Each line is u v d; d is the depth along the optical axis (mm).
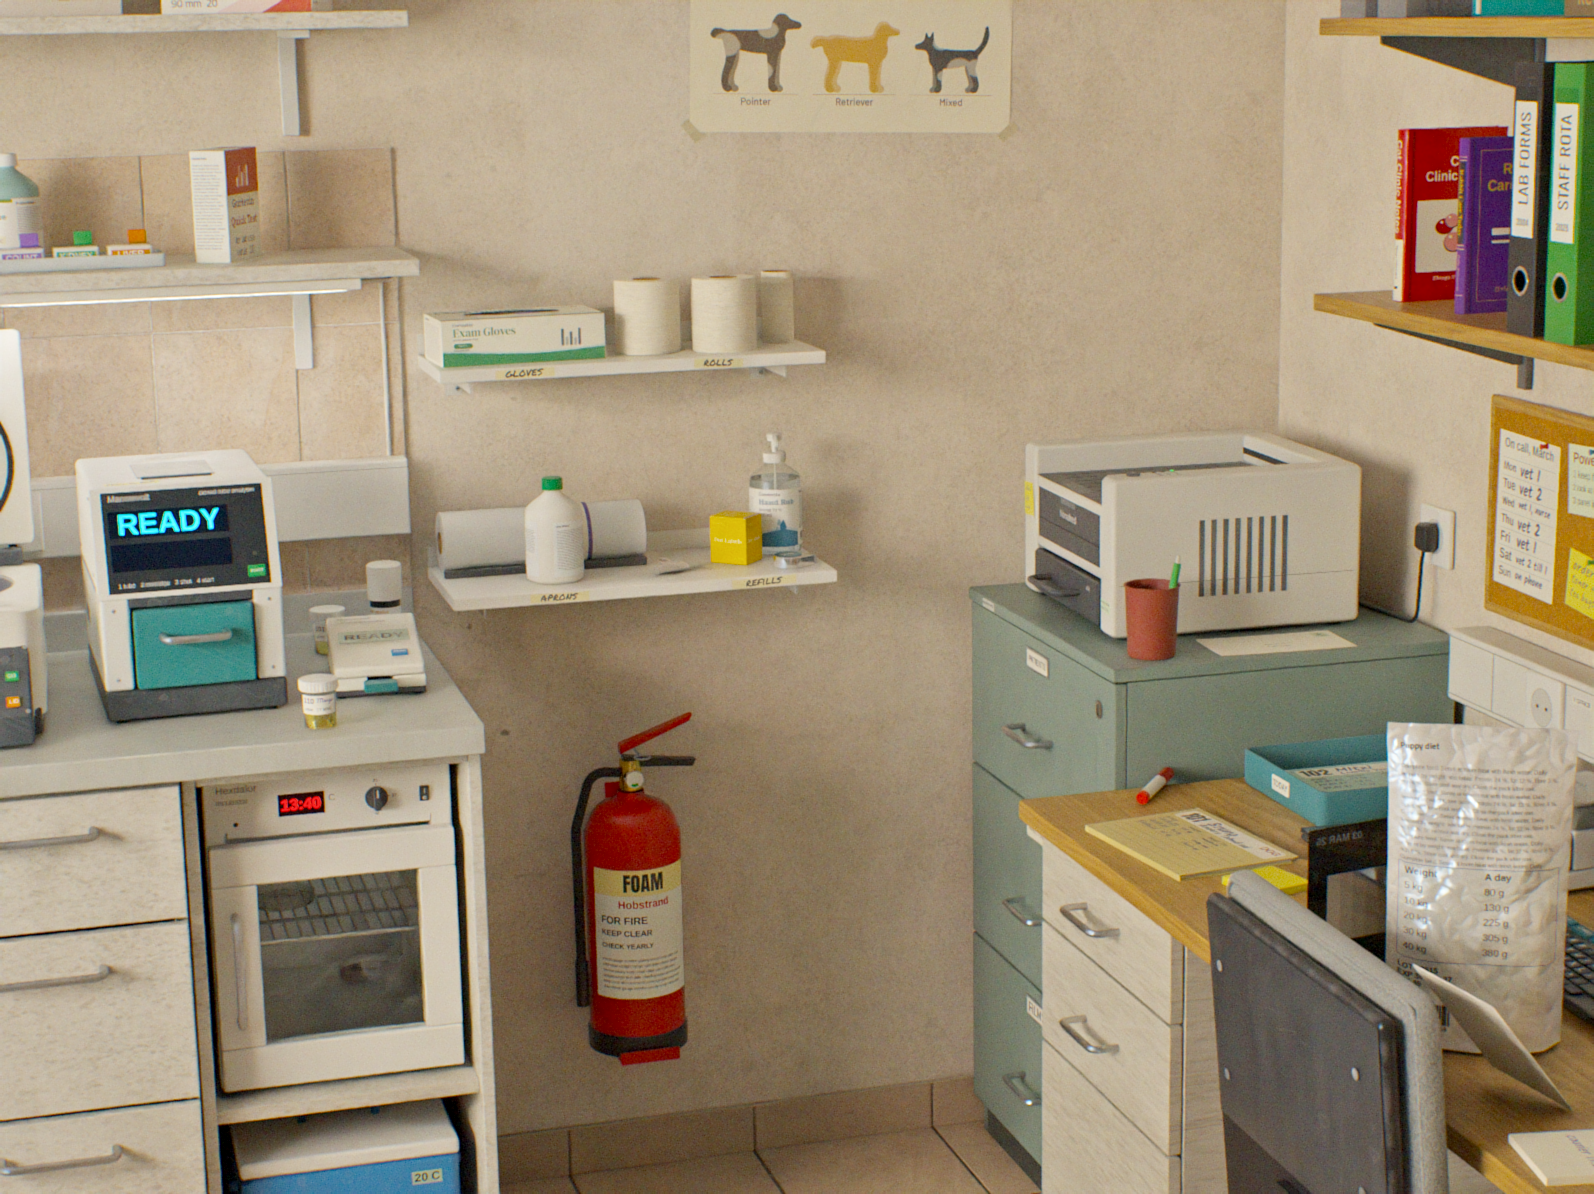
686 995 4328
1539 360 3654
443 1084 3649
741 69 4061
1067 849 3538
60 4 3591
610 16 3993
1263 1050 2772
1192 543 3881
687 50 4034
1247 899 2842
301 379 3963
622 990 4123
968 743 4379
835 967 4391
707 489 4175
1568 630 3605
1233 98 4290
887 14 4107
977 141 4187
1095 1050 3490
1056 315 4278
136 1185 3516
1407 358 3998
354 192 3932
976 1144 4414
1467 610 3886
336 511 3977
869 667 4306
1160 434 4225
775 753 4290
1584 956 3005
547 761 4188
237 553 3552
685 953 4314
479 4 3937
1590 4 3005
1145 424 4357
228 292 3687
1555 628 3636
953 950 4444
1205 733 3797
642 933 4104
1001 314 4252
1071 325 4289
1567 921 3119
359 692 3648
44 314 3845
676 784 4254
